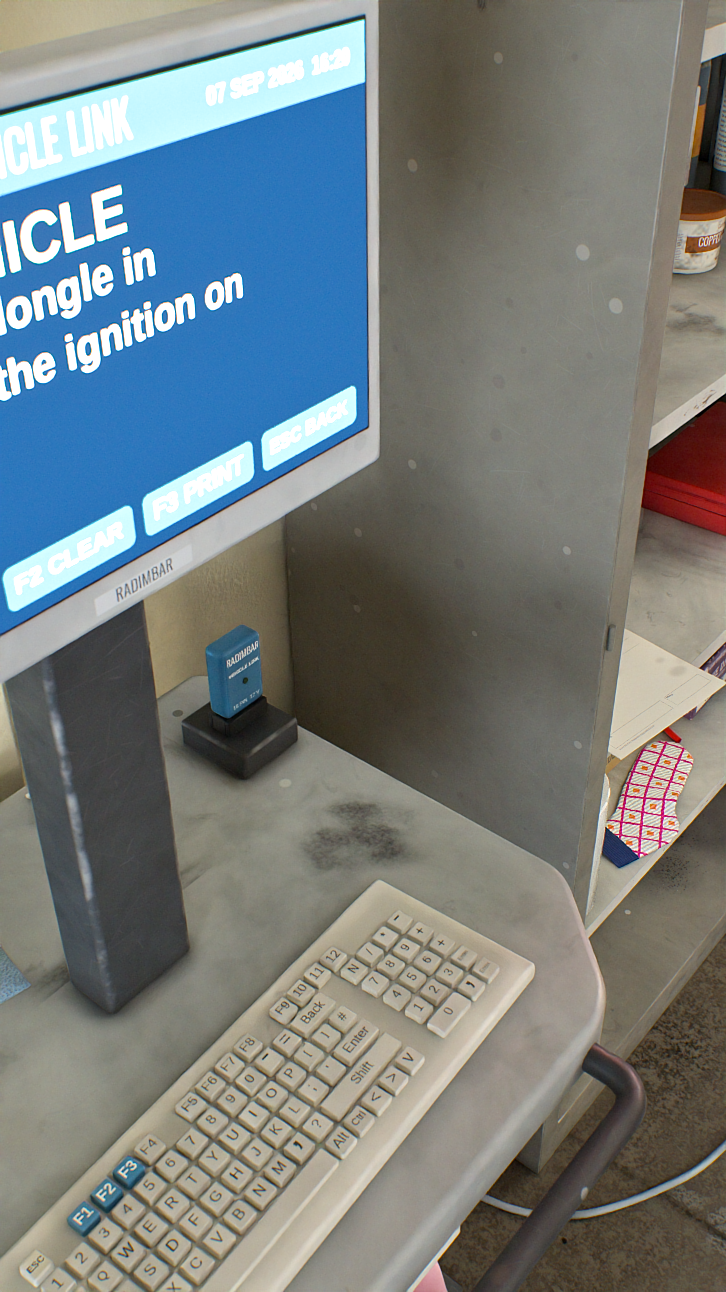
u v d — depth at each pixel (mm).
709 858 2352
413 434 1393
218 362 688
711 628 1753
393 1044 891
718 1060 2098
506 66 1118
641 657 1701
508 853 1066
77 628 684
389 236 1288
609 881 1846
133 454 665
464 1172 841
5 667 654
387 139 1234
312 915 1014
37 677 759
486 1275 808
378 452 838
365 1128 841
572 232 1152
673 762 2038
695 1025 2153
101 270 604
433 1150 852
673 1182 1920
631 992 2115
